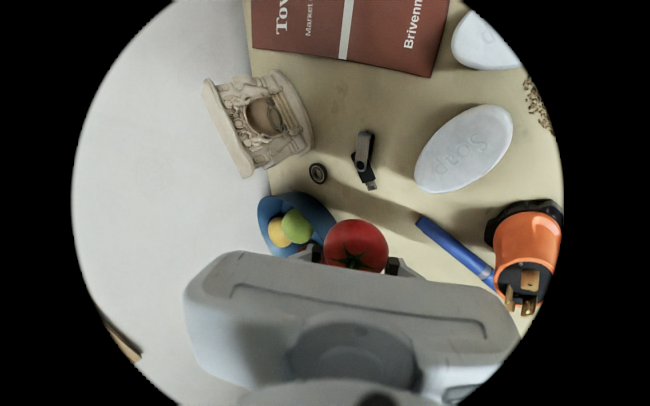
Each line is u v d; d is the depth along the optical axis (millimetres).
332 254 182
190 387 501
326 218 340
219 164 380
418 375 93
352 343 92
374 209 291
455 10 139
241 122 261
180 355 447
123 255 301
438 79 175
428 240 254
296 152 323
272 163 280
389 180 255
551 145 134
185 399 497
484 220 199
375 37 190
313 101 280
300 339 96
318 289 127
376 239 174
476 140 154
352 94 239
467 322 109
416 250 272
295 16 234
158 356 399
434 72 175
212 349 98
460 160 171
